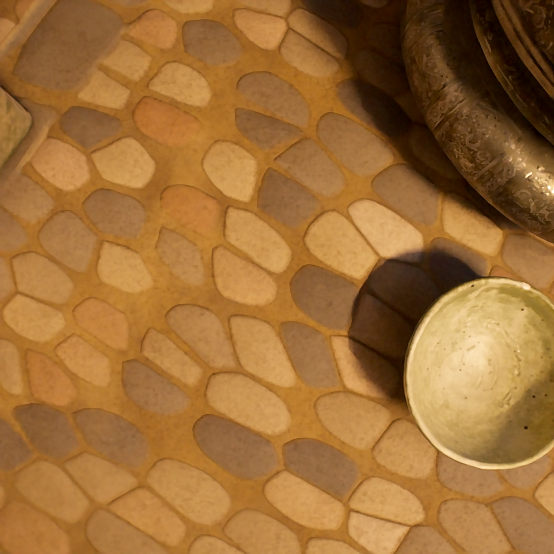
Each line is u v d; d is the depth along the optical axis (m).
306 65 0.370
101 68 0.369
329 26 0.376
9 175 0.355
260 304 0.342
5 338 0.336
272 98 0.365
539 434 0.273
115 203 0.352
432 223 0.351
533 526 0.318
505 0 0.208
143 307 0.341
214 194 0.353
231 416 0.330
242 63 0.370
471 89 0.254
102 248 0.347
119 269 0.345
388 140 0.361
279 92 0.366
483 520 0.319
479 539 0.317
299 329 0.340
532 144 0.248
